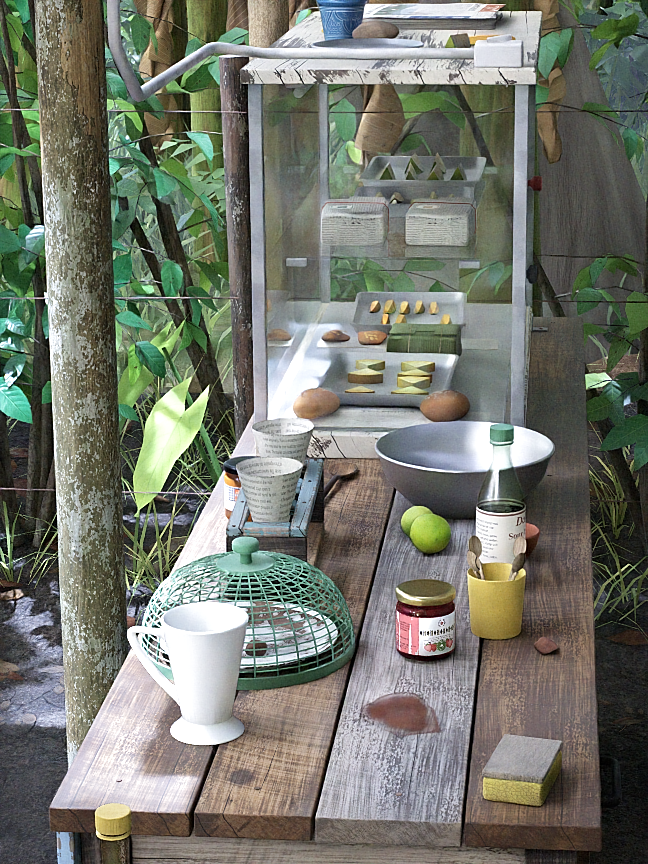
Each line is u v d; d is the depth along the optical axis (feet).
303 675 8.063
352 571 9.262
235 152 14.450
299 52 10.456
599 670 15.504
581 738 7.566
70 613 8.764
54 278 8.398
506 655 8.320
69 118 8.191
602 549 17.094
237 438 15.053
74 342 8.426
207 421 19.665
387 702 7.890
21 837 13.121
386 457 9.881
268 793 7.166
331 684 8.059
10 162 18.107
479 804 7.070
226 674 7.503
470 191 11.996
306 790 7.185
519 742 7.269
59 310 8.417
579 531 9.747
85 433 8.526
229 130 14.425
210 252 23.537
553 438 11.201
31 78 18.423
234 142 14.433
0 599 16.627
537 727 7.661
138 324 16.232
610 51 23.218
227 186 14.554
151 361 15.982
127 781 7.264
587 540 9.625
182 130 28.421
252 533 8.761
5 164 18.130
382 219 10.886
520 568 8.389
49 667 15.745
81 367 8.453
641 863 12.713
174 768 7.360
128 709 7.851
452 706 7.848
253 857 7.196
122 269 17.162
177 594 8.185
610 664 15.570
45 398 16.592
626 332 16.615
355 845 7.144
